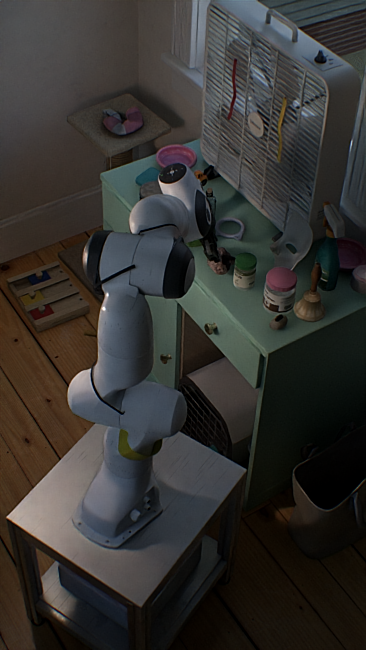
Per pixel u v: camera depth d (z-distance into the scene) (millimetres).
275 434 2517
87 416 1885
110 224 2760
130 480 2008
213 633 2442
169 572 2003
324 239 2518
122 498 2018
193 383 2614
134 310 1686
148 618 2018
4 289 3376
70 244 3567
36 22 2933
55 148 3304
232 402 2557
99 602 2278
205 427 2846
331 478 2680
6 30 2889
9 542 2622
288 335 2253
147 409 1845
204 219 2071
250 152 2606
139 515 2048
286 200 2512
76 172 3432
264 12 2336
